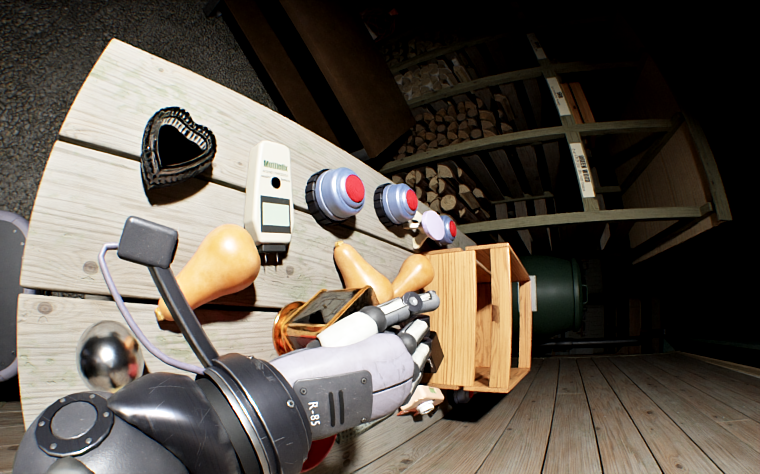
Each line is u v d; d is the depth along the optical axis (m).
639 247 1.418
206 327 0.260
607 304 5.146
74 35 0.314
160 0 0.521
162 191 0.213
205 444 0.073
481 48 1.837
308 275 0.389
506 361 0.532
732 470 0.187
